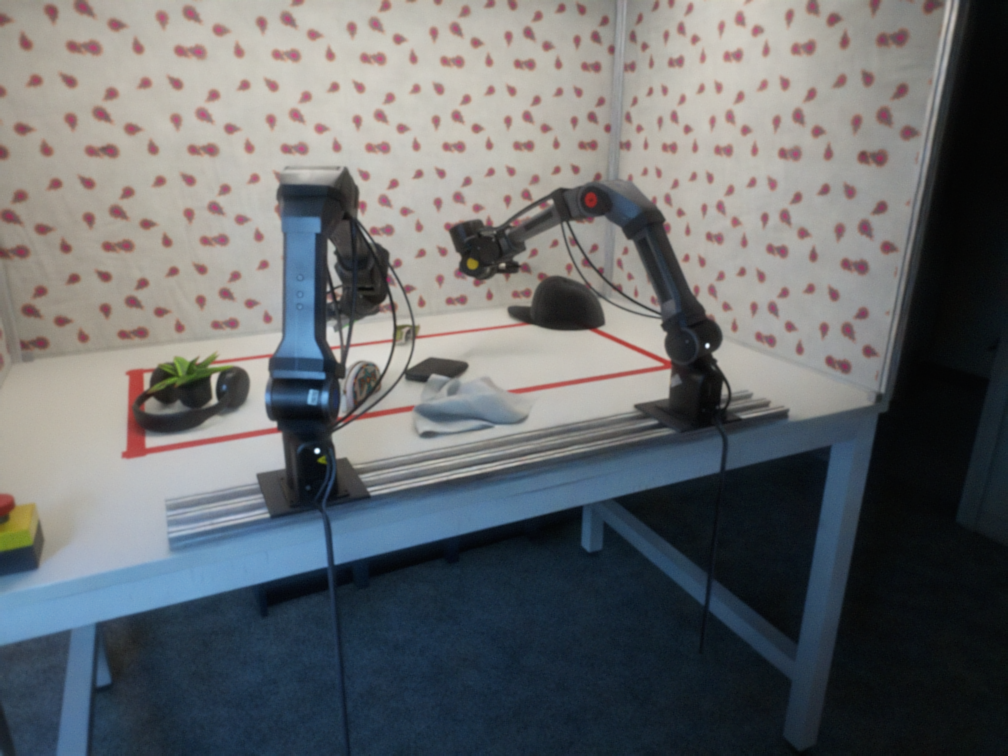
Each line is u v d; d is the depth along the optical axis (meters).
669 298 1.180
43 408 1.311
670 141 1.816
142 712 1.753
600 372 1.508
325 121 1.684
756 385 1.436
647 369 1.527
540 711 1.759
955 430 3.375
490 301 2.007
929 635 2.024
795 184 1.487
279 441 1.179
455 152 1.837
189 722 1.724
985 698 1.803
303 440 0.913
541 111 1.901
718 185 1.686
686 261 1.825
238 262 1.696
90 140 1.502
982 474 2.477
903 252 1.273
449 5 1.722
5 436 1.194
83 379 1.458
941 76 1.171
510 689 1.827
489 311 1.990
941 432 3.353
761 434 1.239
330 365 0.925
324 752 1.643
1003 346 2.371
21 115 1.440
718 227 1.706
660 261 1.177
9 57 1.405
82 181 1.517
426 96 1.764
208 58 1.546
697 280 1.798
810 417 1.282
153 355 1.609
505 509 1.068
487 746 1.660
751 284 1.636
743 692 1.820
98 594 0.853
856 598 2.181
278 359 0.921
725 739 1.681
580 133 1.968
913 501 2.735
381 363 1.560
